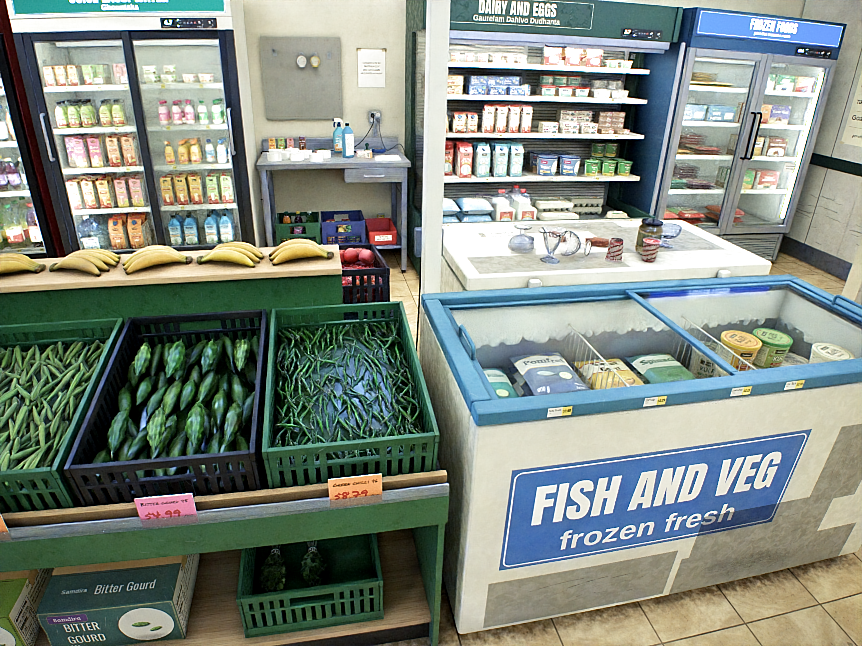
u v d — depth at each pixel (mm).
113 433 1203
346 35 4088
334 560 1708
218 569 1674
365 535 1804
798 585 1781
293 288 1661
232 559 1711
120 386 1406
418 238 1895
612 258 2075
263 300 1659
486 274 1930
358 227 4178
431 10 1532
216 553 1729
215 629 1490
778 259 4943
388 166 3941
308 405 1377
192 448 1227
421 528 1620
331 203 4638
